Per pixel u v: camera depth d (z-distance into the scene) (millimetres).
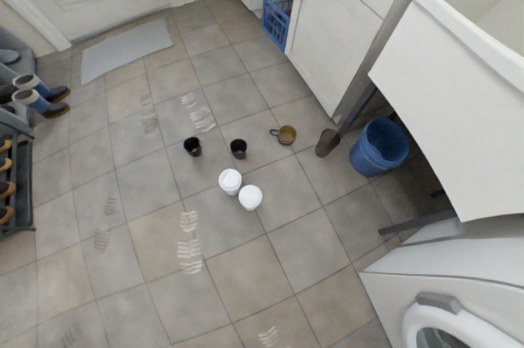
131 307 866
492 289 356
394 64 601
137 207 1035
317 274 977
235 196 1085
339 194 1116
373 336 874
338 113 1135
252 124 1229
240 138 1195
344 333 881
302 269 982
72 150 1118
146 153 1137
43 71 1339
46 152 1103
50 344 776
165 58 1387
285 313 909
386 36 674
